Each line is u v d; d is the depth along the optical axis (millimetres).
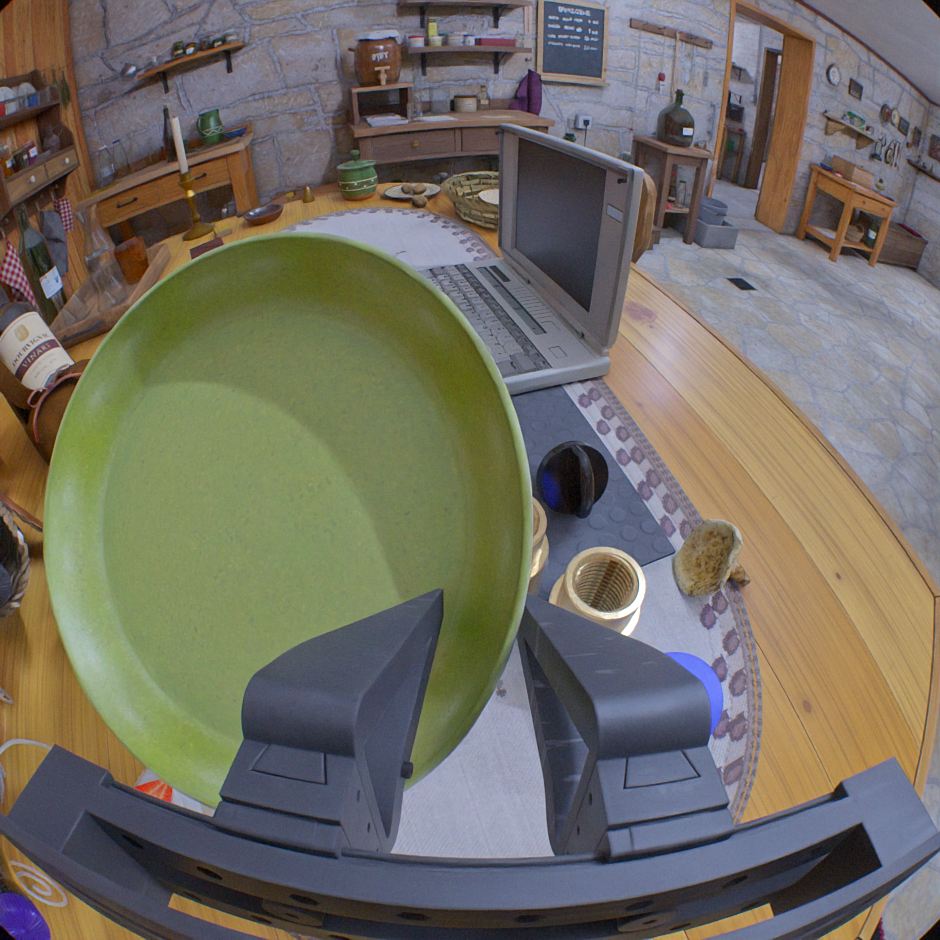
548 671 95
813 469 435
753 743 262
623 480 422
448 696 128
